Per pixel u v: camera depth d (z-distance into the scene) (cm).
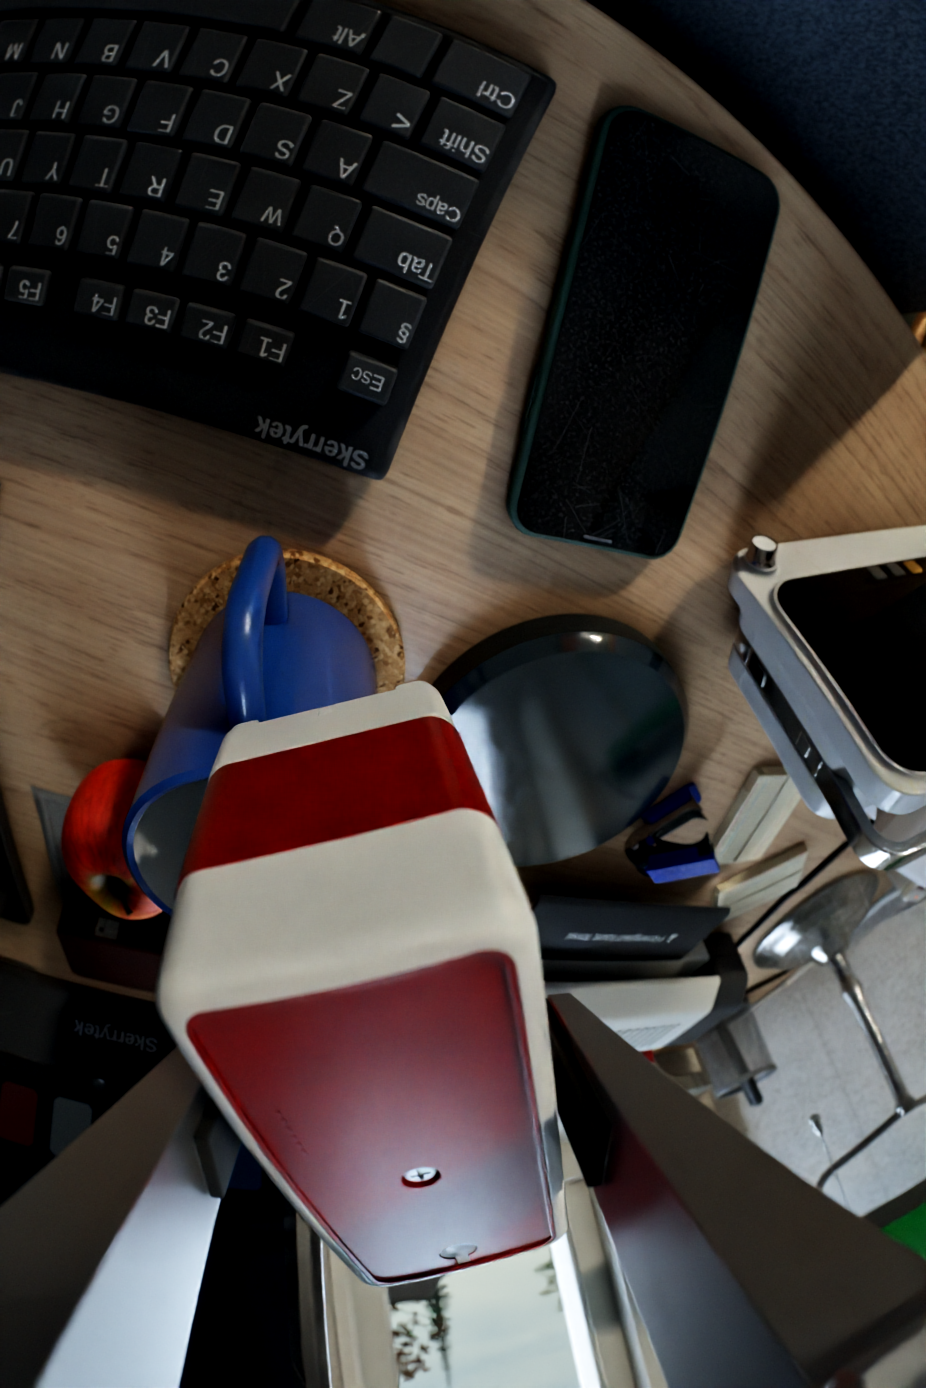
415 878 5.5
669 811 31.4
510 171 12.8
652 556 21.6
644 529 20.8
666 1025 38.4
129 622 20.5
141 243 11.8
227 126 10.4
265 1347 9.4
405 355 15.7
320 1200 5.7
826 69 11.9
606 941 34.8
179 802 18.0
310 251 13.4
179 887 6.0
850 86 11.8
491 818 6.7
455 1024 5.2
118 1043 14.3
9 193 9.5
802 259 15.8
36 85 7.8
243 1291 10.6
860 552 22.0
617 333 16.4
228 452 17.7
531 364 17.6
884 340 17.7
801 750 19.5
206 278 13.0
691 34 14.7
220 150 11.1
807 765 19.2
